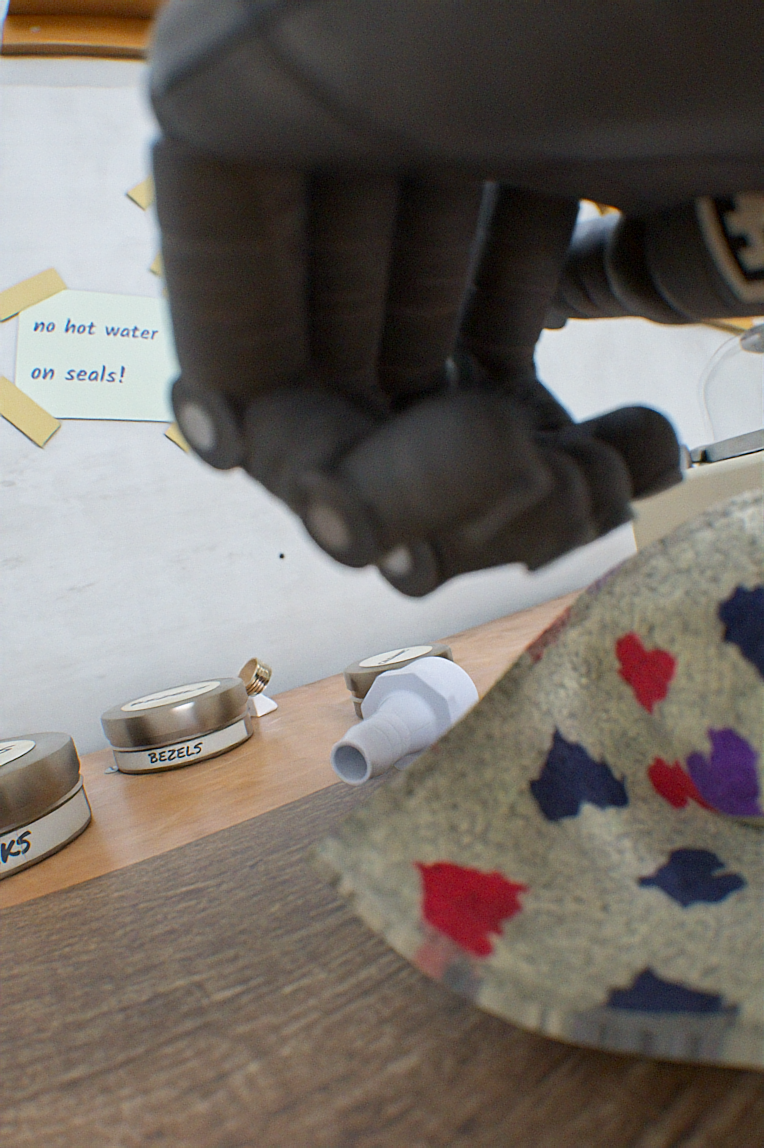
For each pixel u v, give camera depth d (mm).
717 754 84
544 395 99
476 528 55
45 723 304
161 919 115
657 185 60
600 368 606
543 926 74
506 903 77
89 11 314
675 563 95
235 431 65
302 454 63
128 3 320
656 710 98
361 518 61
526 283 90
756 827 89
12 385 305
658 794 99
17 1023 81
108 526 333
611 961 67
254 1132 56
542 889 80
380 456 57
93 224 336
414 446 52
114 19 329
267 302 57
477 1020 71
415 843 83
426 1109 57
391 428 57
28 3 280
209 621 361
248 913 113
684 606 90
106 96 341
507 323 95
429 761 94
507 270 89
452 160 57
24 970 98
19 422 307
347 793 172
